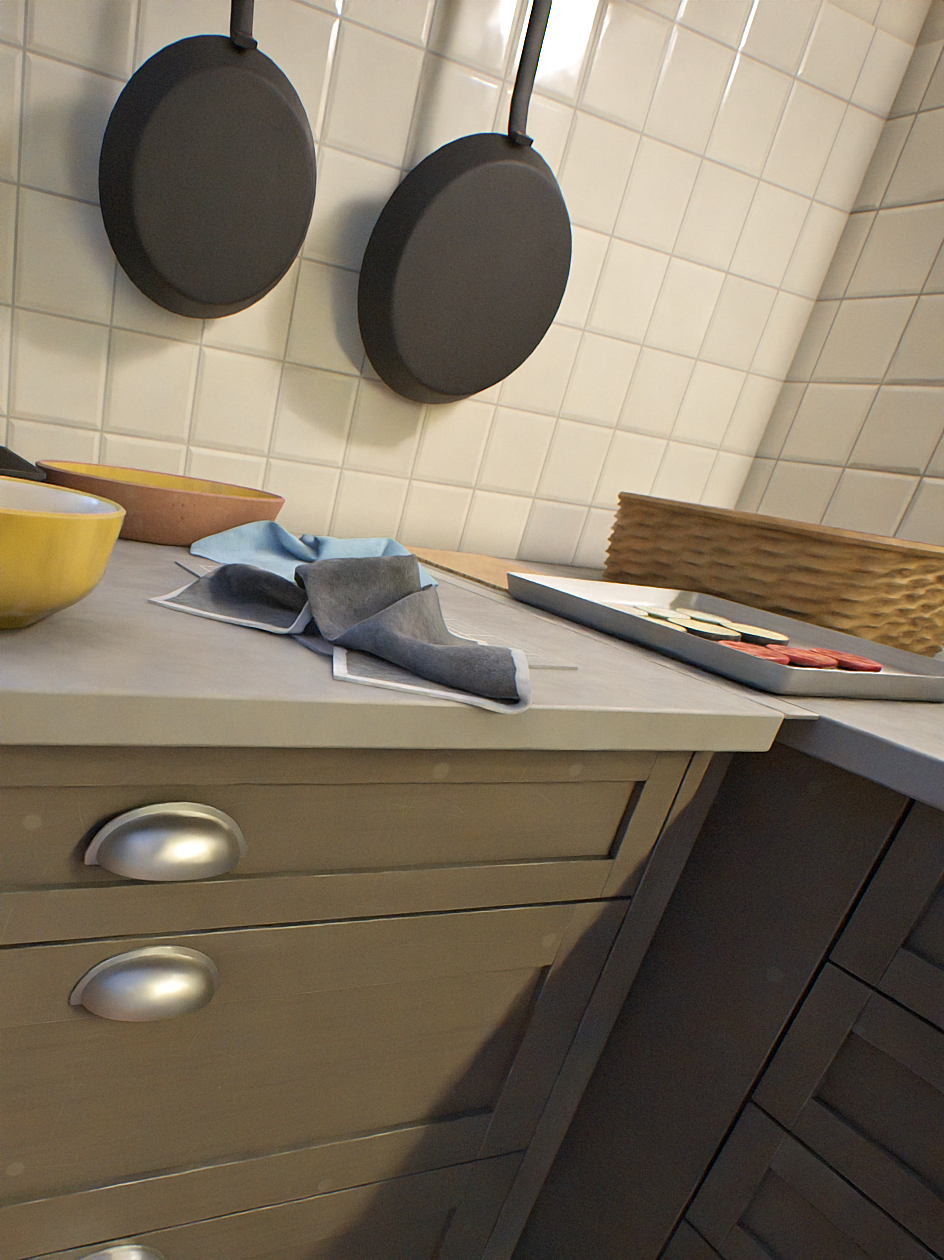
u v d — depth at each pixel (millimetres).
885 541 869
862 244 1212
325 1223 750
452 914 627
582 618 811
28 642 464
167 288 897
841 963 637
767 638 848
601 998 743
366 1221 772
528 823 623
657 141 1082
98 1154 621
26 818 478
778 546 936
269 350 1031
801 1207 676
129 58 858
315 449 1105
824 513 1265
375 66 936
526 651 643
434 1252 852
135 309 960
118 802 494
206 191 847
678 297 1191
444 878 607
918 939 597
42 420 978
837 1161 642
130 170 819
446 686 508
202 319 962
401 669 529
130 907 521
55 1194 616
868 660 822
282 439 1085
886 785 572
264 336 1021
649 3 1006
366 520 1176
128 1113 612
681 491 1344
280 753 509
